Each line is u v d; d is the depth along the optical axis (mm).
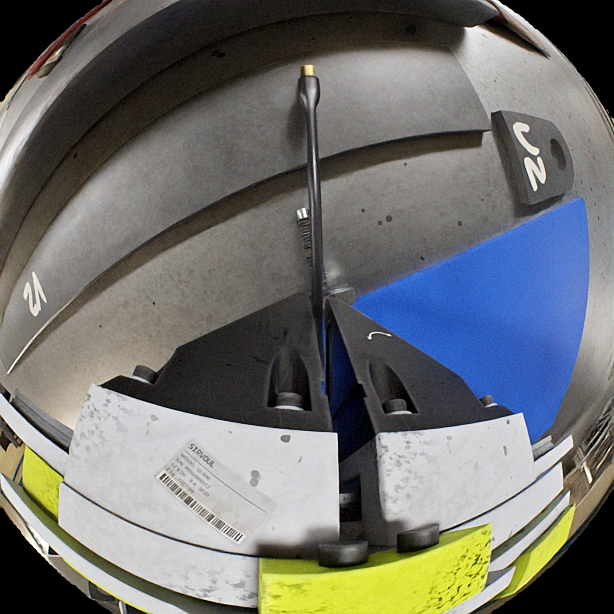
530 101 70
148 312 140
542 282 122
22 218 101
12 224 89
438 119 86
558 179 85
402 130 91
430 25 59
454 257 122
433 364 62
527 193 95
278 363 55
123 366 159
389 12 59
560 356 150
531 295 126
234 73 87
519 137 81
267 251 126
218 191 105
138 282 133
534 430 199
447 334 138
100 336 149
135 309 140
